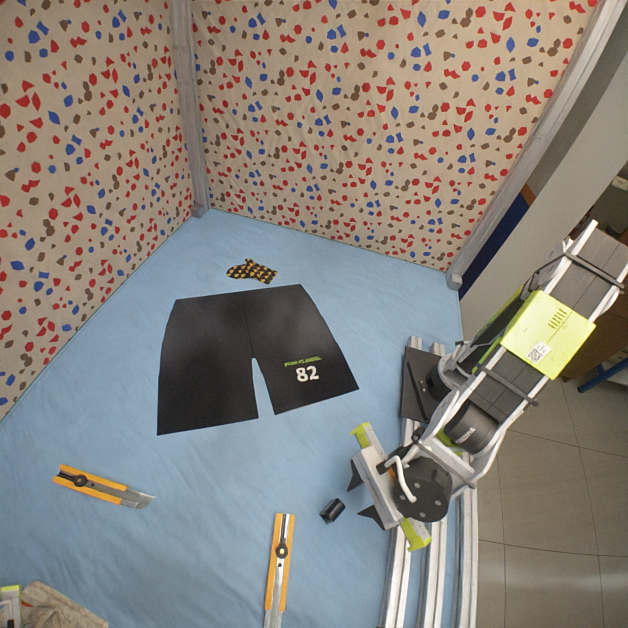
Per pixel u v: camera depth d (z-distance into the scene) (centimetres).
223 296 78.7
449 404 33.1
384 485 33.5
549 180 87.5
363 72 63.9
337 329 76.6
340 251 98.5
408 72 61.4
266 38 63.4
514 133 63.5
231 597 39.3
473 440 31.4
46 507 42.3
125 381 59.8
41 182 46.9
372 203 87.9
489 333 44.2
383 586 42.4
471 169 72.6
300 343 71.9
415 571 44.2
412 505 30.6
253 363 67.0
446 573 44.2
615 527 120.6
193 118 78.9
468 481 29.0
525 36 49.6
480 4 48.3
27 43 34.8
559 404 169.0
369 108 69.3
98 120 54.1
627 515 124.6
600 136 73.4
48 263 53.4
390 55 59.9
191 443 53.8
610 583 102.2
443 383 57.2
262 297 80.2
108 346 64.5
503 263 114.7
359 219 93.1
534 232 101.6
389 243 96.5
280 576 41.3
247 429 57.1
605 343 145.1
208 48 67.6
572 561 110.8
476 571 42.3
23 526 39.5
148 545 42.1
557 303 28.7
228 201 101.8
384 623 37.1
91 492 44.3
